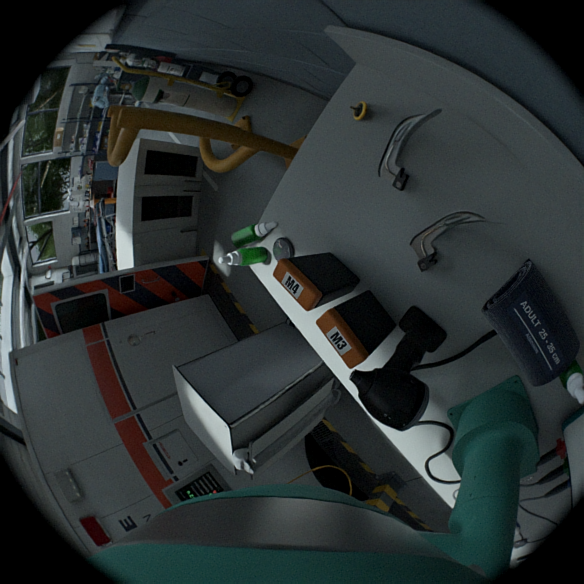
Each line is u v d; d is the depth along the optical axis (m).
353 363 0.259
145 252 1.740
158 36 0.529
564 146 0.089
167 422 1.338
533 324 0.178
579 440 0.112
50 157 2.718
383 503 1.183
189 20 0.297
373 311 0.322
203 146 1.316
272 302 1.759
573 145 0.084
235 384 0.997
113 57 0.590
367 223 0.338
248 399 0.929
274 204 0.438
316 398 1.095
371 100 0.279
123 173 1.443
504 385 0.243
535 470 0.153
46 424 0.731
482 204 0.232
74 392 1.024
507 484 0.125
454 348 0.292
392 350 0.354
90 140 3.392
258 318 1.898
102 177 4.054
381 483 1.383
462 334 0.282
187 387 0.934
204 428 0.954
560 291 0.181
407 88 0.241
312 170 0.373
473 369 0.277
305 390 1.211
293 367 1.178
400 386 0.167
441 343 0.297
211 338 2.014
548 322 0.166
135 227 1.563
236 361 1.147
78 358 1.183
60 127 2.427
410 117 0.235
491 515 0.101
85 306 4.695
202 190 2.074
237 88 1.373
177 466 1.165
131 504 0.797
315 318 0.434
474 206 0.240
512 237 0.216
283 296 0.472
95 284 1.353
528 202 0.191
